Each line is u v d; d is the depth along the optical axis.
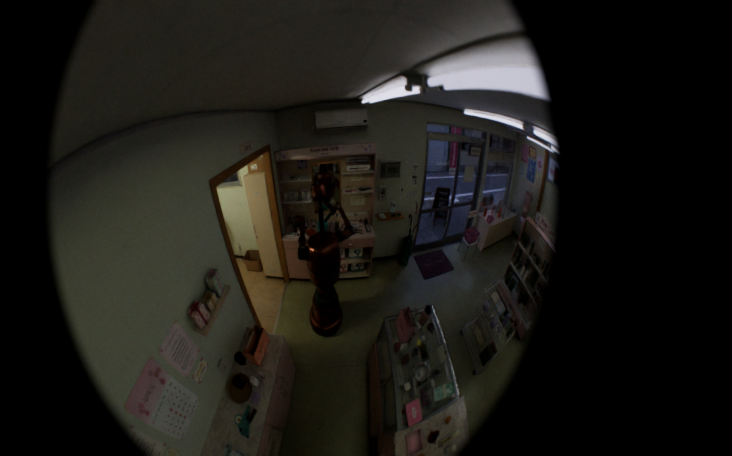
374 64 0.540
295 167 2.639
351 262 2.550
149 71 0.193
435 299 1.783
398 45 0.330
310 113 2.350
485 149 1.730
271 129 2.302
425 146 2.125
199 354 0.663
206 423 0.433
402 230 2.659
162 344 0.427
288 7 0.203
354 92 1.394
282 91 1.012
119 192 0.350
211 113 0.998
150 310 0.426
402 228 2.647
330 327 1.857
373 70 0.630
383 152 2.321
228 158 1.254
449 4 0.094
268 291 2.733
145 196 0.503
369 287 2.470
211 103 0.774
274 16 0.223
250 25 0.232
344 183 2.578
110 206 0.298
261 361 0.995
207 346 0.755
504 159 1.538
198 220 0.887
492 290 0.784
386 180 2.446
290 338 1.950
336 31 0.302
